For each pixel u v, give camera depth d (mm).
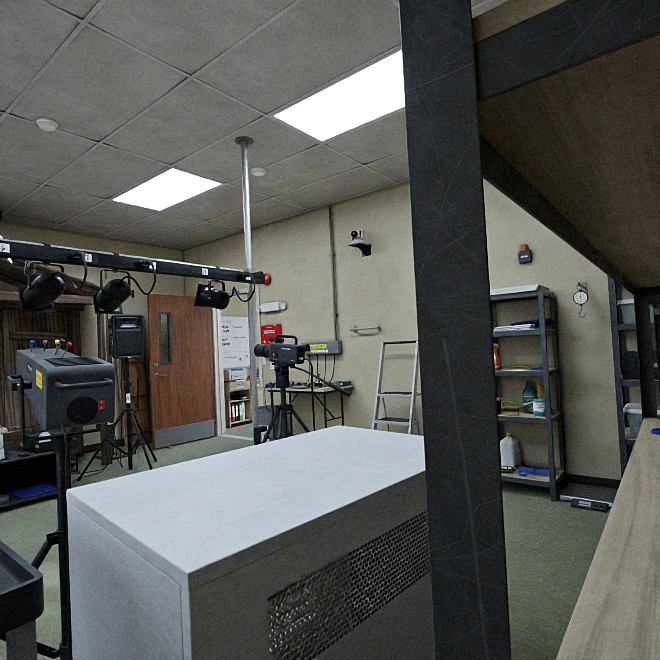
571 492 3318
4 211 4796
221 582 674
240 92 2798
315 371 5293
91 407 1414
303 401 5414
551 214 447
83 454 5537
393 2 2109
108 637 869
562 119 273
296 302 5486
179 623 654
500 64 191
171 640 674
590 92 243
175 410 5931
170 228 5777
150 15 2113
